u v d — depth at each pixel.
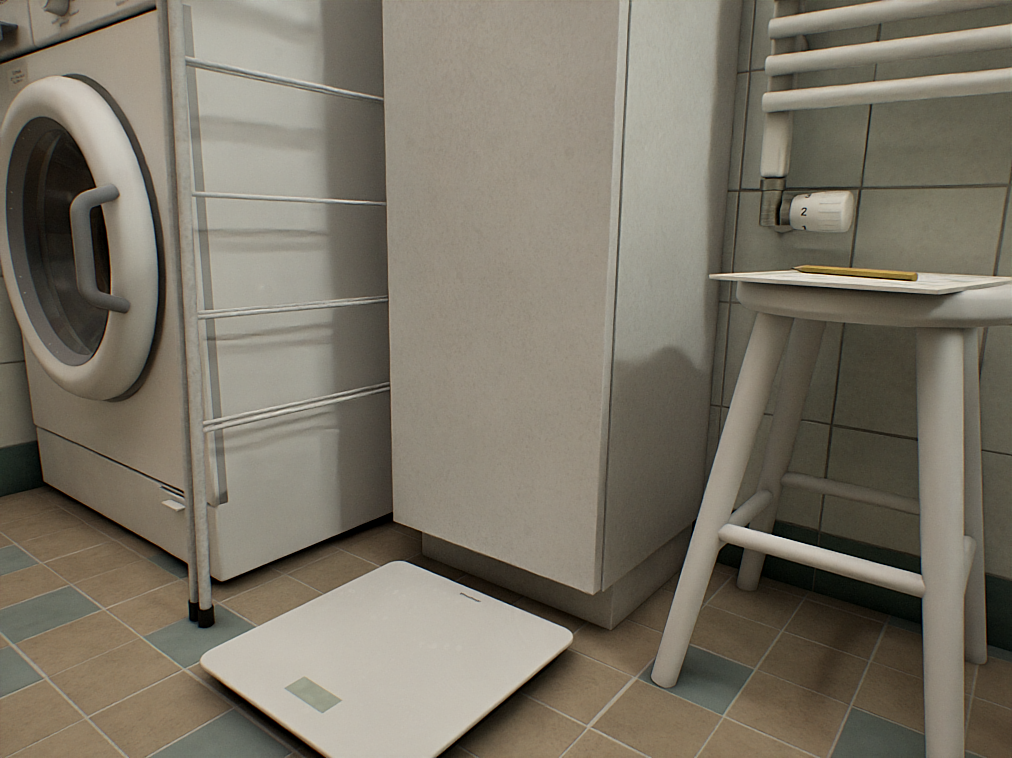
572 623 0.874
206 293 0.854
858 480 0.903
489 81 0.772
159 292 0.918
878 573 0.632
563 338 0.768
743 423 0.697
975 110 0.767
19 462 1.261
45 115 0.926
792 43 0.803
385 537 1.109
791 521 0.966
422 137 0.845
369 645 0.770
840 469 0.915
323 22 0.930
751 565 0.945
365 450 1.100
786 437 0.857
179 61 0.693
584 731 0.686
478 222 0.814
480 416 0.861
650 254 0.788
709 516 0.718
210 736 0.670
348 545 1.079
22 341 1.237
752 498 0.865
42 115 0.932
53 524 1.135
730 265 0.959
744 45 0.902
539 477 0.820
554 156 0.737
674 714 0.712
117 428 1.044
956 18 0.765
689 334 0.909
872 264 0.853
